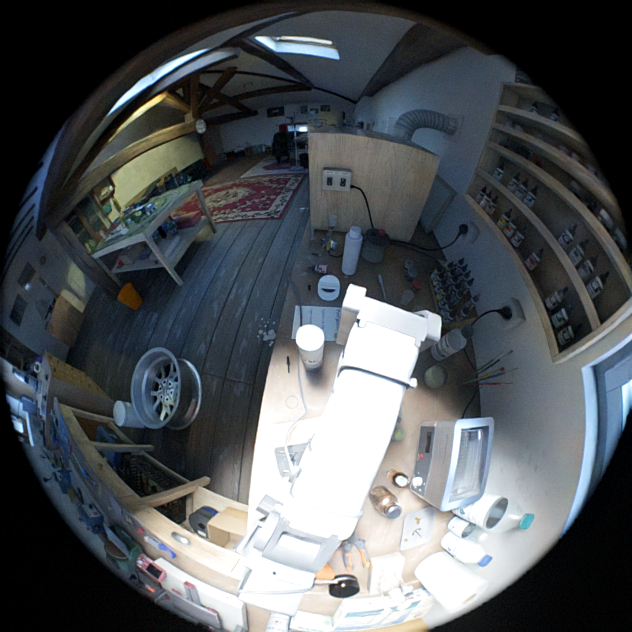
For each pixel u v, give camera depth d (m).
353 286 0.149
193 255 1.854
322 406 0.411
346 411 0.117
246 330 1.385
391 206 0.572
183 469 0.834
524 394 0.229
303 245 0.671
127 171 1.579
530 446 0.153
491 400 0.344
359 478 0.096
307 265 0.619
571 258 0.088
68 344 1.024
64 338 0.933
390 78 0.602
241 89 1.869
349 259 0.533
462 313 0.443
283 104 3.202
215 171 3.893
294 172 3.109
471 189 0.363
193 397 1.056
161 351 1.015
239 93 2.046
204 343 1.326
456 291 0.485
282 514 0.088
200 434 0.991
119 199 1.758
